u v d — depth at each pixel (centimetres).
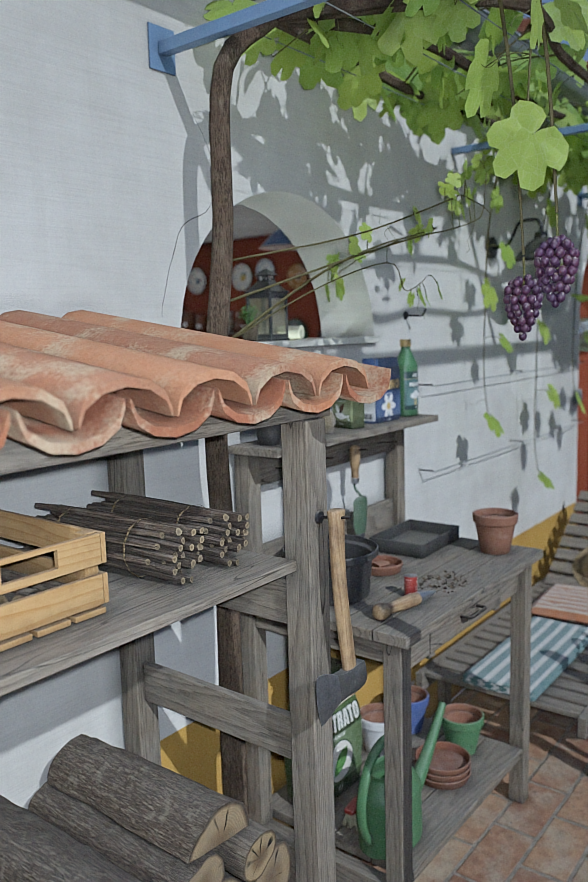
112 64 169.6
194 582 131.4
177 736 198.1
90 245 168.0
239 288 707.5
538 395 381.5
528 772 254.1
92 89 165.9
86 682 174.3
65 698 170.0
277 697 230.2
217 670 208.6
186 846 131.2
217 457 180.0
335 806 221.8
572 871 220.5
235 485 207.6
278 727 153.3
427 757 219.4
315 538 141.2
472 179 310.7
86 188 166.3
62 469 165.9
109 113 169.8
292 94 218.7
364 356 256.1
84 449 86.3
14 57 151.2
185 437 115.3
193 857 130.6
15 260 154.1
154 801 139.8
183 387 97.8
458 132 298.9
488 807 250.9
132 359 107.1
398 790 186.6
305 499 139.1
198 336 140.8
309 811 148.2
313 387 119.2
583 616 321.2
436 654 310.9
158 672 174.5
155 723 181.9
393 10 171.2
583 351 525.8
